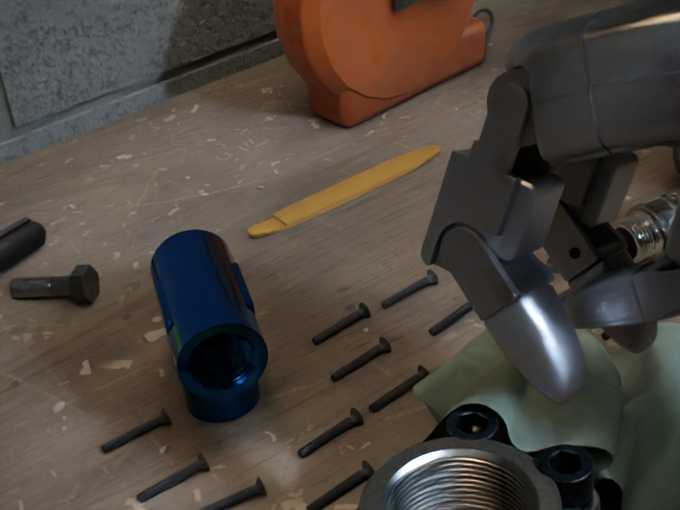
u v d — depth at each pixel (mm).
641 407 459
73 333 581
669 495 450
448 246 358
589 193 395
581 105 325
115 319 587
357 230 631
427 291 581
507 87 338
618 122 322
